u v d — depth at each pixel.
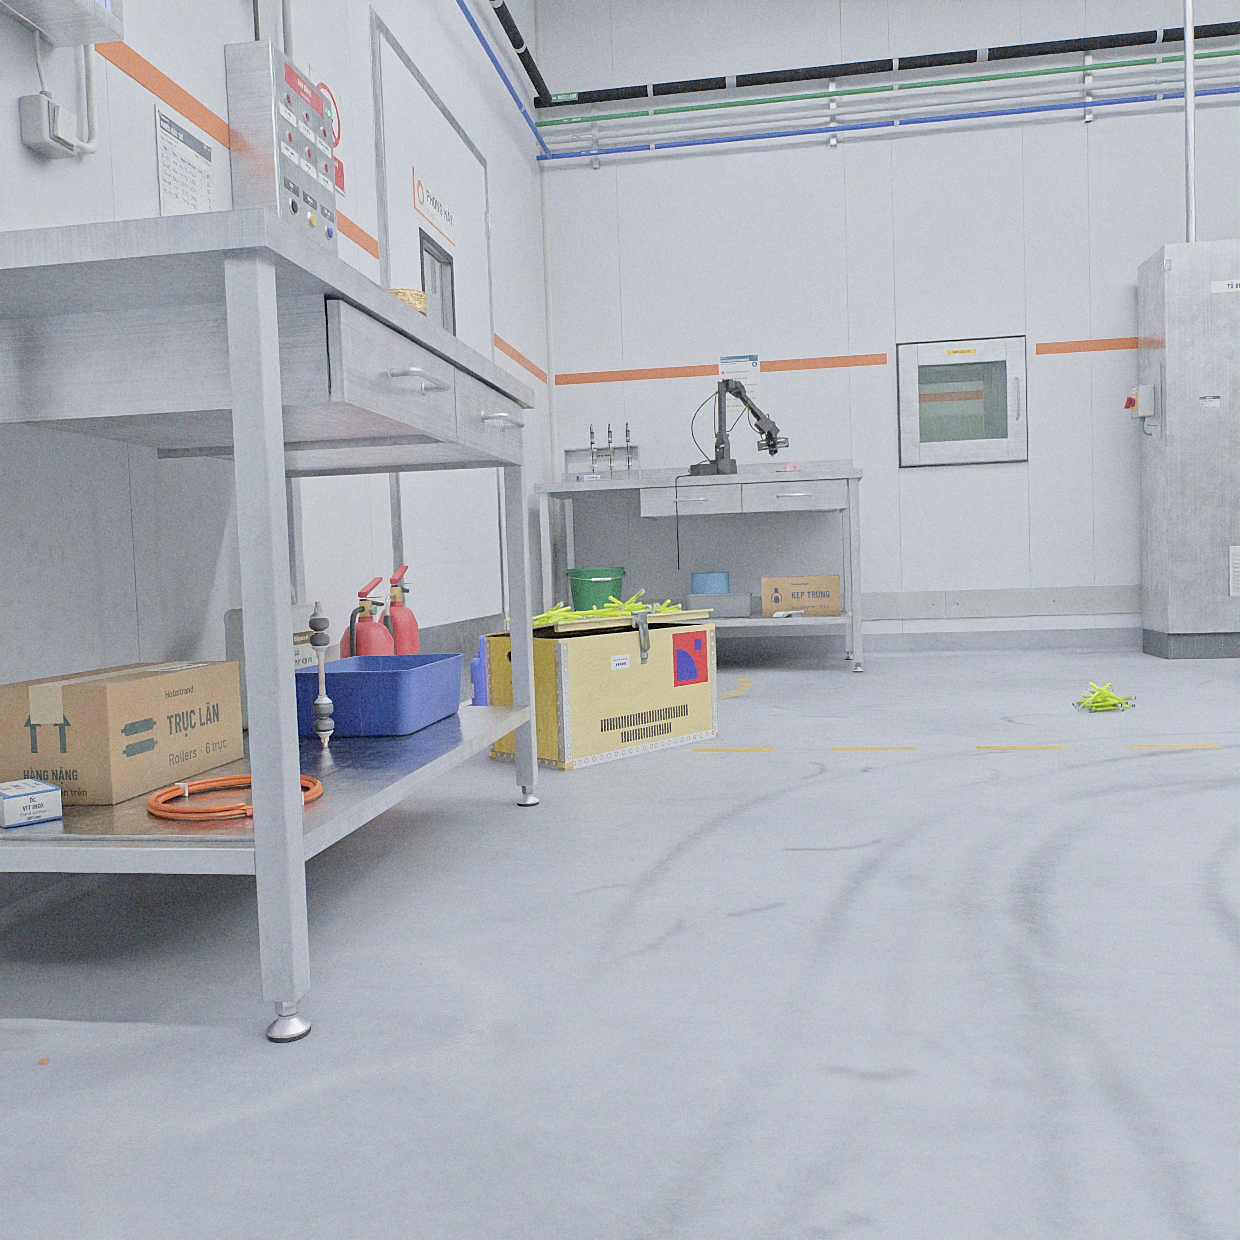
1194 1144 0.898
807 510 4.993
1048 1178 0.857
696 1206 0.836
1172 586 4.689
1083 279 5.083
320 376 1.312
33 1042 1.180
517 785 2.265
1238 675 4.070
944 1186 0.851
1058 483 5.148
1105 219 5.054
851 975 1.287
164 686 1.507
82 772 1.391
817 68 5.132
